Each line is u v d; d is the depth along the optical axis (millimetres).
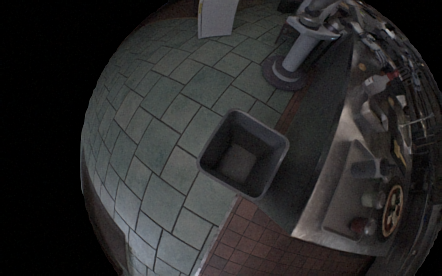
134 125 1005
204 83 1248
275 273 1234
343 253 1481
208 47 1288
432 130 1007
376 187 479
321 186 418
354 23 361
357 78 548
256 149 1114
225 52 1337
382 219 489
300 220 390
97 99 621
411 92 1634
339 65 788
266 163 917
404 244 1074
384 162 311
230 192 1225
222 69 1310
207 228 1134
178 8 1131
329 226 412
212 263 1092
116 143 906
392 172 552
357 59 596
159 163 1074
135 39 831
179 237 1046
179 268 978
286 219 476
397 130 623
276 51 1514
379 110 487
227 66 1327
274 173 713
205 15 849
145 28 873
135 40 843
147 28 908
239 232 1203
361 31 379
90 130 607
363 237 458
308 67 1608
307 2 1217
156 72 1097
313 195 408
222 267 1111
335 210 423
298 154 710
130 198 928
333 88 703
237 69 1353
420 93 1283
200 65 1248
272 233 1279
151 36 1010
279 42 1554
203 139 1207
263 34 1514
